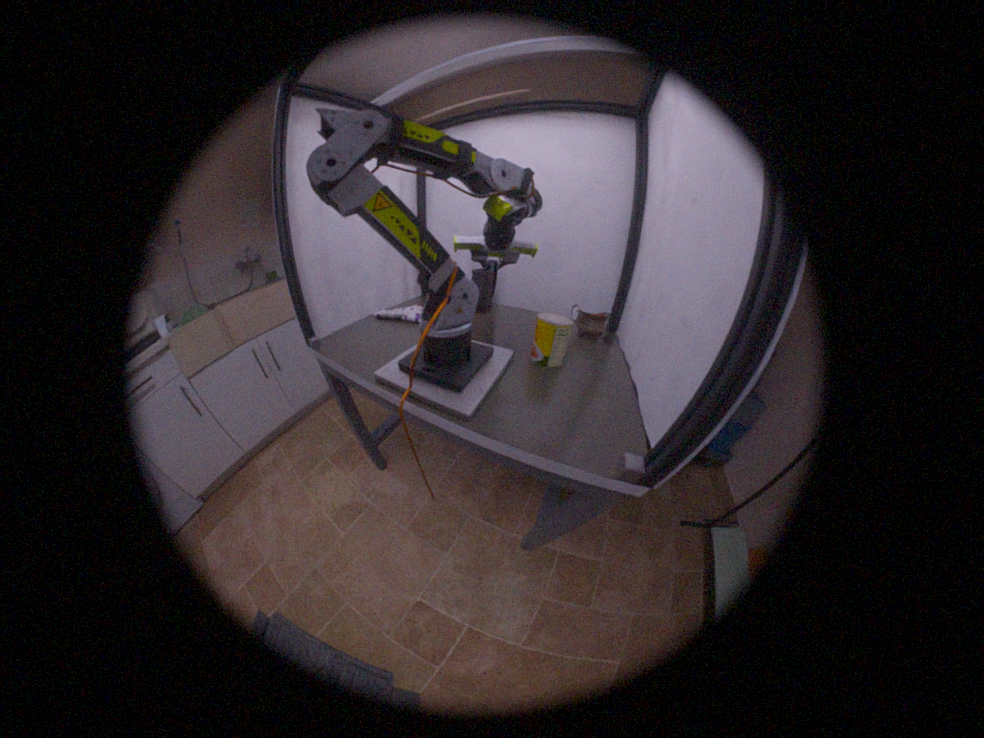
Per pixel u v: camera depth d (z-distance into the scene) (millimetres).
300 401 1016
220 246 530
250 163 412
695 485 651
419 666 184
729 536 265
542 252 615
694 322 178
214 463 461
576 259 575
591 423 281
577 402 322
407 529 650
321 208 373
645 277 381
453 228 708
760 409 410
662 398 233
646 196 339
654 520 580
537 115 339
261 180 560
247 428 681
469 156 188
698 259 163
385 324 599
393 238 252
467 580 492
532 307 736
